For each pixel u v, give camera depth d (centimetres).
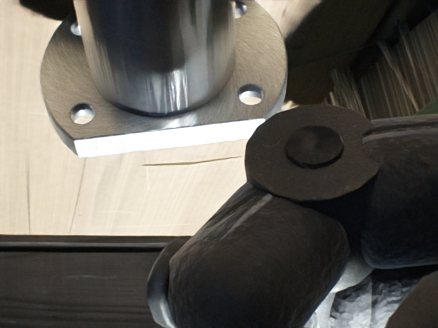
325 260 7.5
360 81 17.5
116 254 89.5
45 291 84.8
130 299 87.1
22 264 85.6
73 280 86.4
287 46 16.9
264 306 7.0
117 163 20.6
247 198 7.8
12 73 16.4
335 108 8.5
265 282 7.1
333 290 8.5
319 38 16.7
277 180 7.7
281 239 7.3
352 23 16.4
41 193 21.6
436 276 5.1
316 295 7.5
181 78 12.4
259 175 7.8
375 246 7.9
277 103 13.4
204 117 13.1
